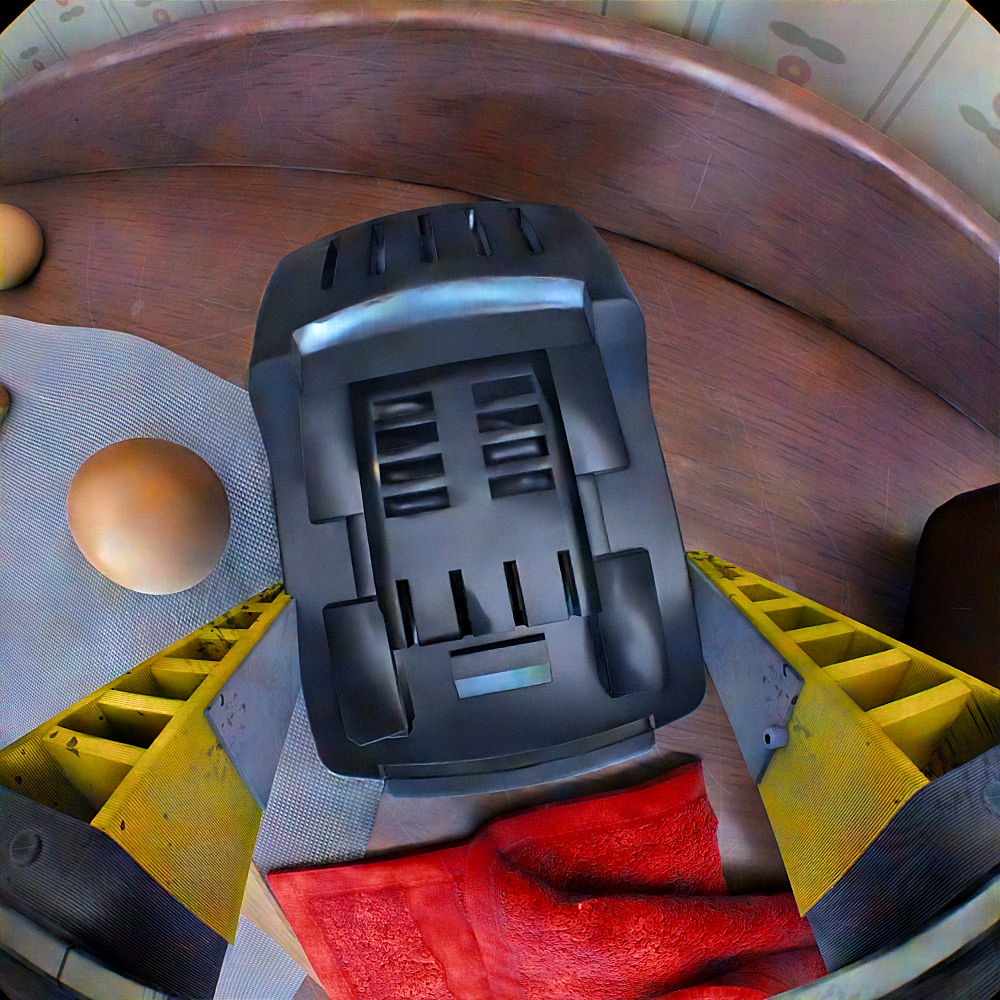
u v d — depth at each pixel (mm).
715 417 151
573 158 131
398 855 126
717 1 82
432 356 85
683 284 159
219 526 121
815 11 70
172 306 158
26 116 116
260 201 166
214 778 52
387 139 142
